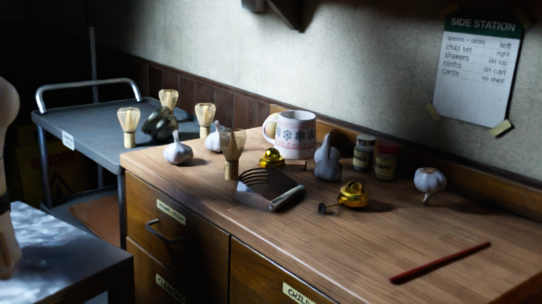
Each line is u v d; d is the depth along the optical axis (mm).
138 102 1963
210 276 1072
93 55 2097
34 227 1258
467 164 1125
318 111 1428
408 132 1227
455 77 1113
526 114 1027
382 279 815
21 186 2498
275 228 952
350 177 1195
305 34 1414
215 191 1093
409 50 1188
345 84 1341
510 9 1016
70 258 1137
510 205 1059
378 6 1229
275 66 1523
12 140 2979
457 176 1131
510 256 901
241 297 1002
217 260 1043
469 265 866
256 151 1333
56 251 1162
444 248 913
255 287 962
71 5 2478
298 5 1390
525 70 1015
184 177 1156
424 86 1176
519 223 1018
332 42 1349
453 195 1126
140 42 2076
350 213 1022
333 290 807
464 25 1080
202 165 1228
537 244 945
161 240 1204
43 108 1763
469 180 1113
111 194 1964
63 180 2453
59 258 1136
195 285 1123
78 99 2621
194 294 1133
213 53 1735
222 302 1055
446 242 933
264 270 933
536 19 987
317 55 1395
